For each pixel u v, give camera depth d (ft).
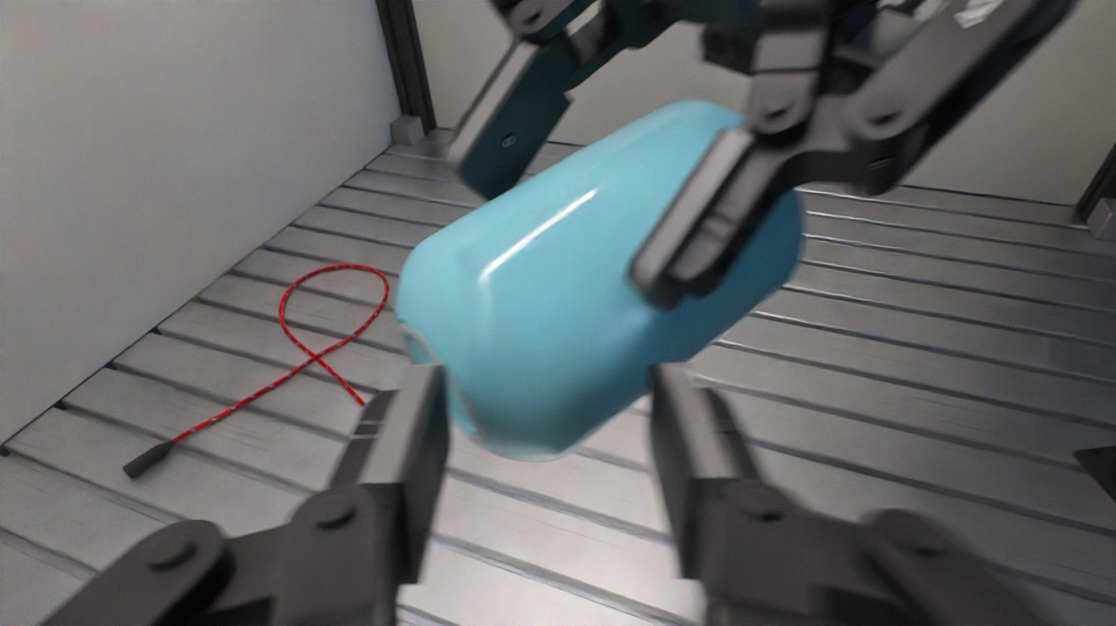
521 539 1.472
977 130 2.440
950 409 1.719
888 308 2.091
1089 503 1.480
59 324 1.851
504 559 1.454
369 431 0.337
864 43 0.615
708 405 0.364
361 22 2.821
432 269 0.431
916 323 1.997
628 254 0.440
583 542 1.459
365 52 2.889
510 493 1.616
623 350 0.440
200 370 1.973
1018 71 2.263
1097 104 2.243
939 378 1.809
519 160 0.529
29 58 1.640
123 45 1.859
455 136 0.508
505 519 1.515
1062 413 1.696
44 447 1.755
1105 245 2.279
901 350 1.905
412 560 0.305
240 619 0.239
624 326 0.436
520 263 0.419
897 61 0.357
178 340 2.097
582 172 0.479
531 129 0.519
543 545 1.457
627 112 2.925
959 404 1.731
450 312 0.414
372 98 3.006
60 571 1.460
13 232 1.689
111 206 1.924
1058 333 1.934
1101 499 1.487
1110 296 2.058
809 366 1.869
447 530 1.498
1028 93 2.297
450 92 3.208
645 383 0.480
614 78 2.837
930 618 0.221
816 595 0.223
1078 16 2.099
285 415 1.813
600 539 1.463
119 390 1.919
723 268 0.420
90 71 1.787
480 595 1.372
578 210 0.448
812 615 0.215
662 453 0.362
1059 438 1.628
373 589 0.223
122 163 1.929
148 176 2.017
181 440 1.753
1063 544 1.404
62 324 1.860
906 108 0.348
